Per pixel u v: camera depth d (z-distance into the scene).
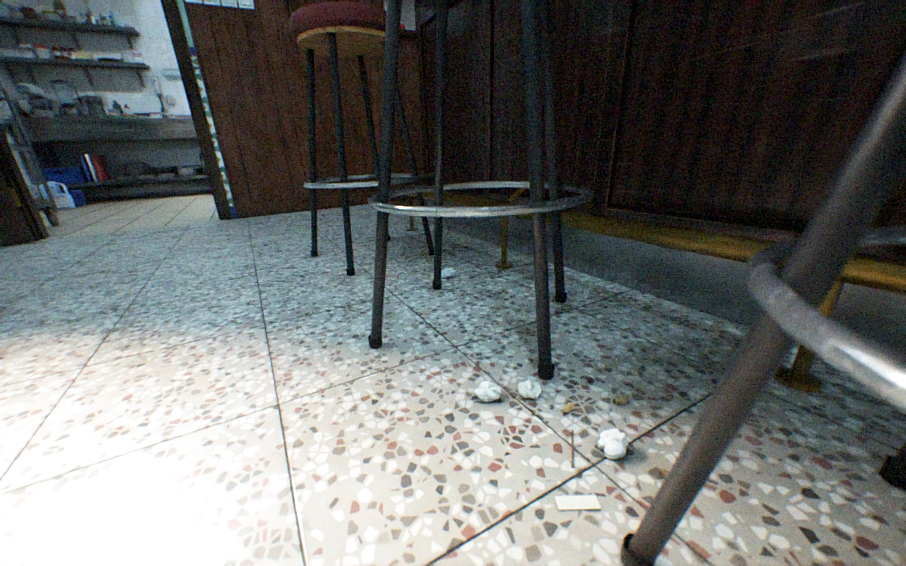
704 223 0.754
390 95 0.577
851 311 0.592
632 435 0.473
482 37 1.243
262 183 2.437
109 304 1.017
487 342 0.717
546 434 0.482
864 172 0.171
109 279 1.244
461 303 0.906
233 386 0.618
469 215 0.512
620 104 0.866
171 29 2.000
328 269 1.233
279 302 0.971
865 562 0.322
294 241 1.673
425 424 0.510
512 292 0.958
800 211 0.625
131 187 4.505
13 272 1.392
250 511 0.397
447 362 0.657
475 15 1.248
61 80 3.820
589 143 0.955
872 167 0.169
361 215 2.303
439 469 0.437
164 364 0.697
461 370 0.631
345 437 0.494
